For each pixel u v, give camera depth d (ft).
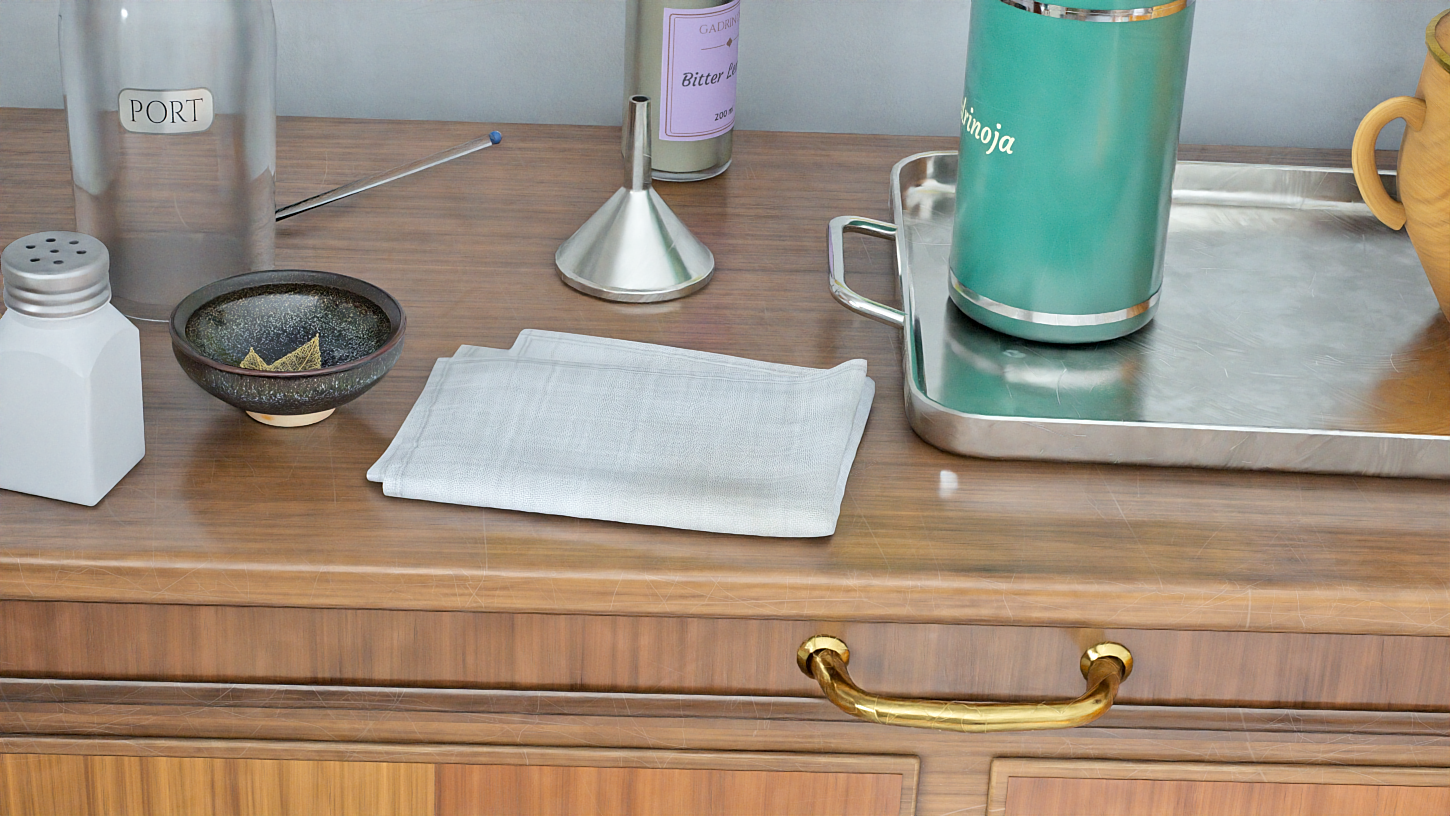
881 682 3.944
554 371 4.208
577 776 3.985
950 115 5.165
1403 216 4.400
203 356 3.983
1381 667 3.948
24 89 5.111
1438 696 3.971
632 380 4.195
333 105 5.135
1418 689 3.965
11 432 3.871
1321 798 4.024
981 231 4.346
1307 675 3.951
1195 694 3.962
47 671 3.912
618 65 5.111
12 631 3.883
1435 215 4.312
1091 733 3.960
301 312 4.221
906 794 4.011
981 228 4.344
